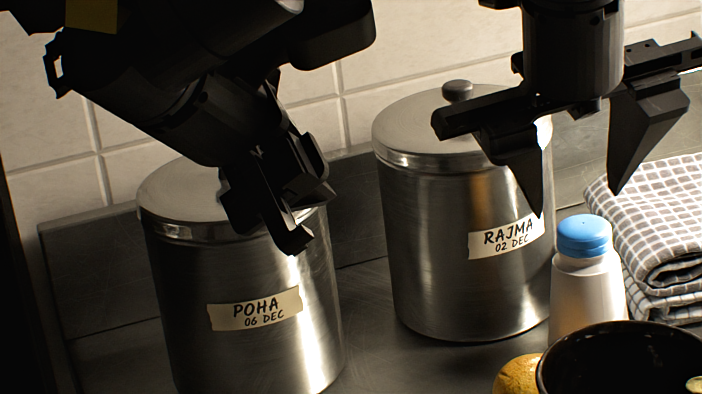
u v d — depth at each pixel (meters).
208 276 1.030
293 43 0.745
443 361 1.119
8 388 2.801
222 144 0.773
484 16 1.249
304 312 1.061
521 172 0.872
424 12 1.230
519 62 0.885
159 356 1.172
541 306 1.140
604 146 1.304
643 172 1.197
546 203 1.117
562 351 0.972
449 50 1.251
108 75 0.706
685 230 1.112
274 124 0.781
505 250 1.101
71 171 1.183
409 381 1.100
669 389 0.993
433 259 1.109
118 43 0.709
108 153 1.187
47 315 1.224
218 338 1.052
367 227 1.257
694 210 1.139
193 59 0.702
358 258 1.266
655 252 1.095
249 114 0.774
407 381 1.101
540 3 0.821
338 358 1.106
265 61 0.765
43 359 1.236
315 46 0.749
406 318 1.158
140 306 1.216
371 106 1.247
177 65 0.703
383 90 1.245
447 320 1.128
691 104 1.317
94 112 1.171
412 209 1.099
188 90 0.734
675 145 1.328
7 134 1.154
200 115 0.749
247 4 0.686
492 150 0.858
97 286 1.197
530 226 1.105
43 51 1.139
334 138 1.247
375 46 1.228
